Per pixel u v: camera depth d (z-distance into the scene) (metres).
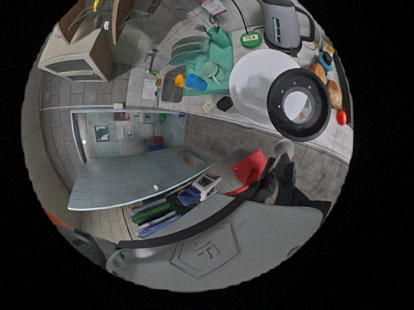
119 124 1.947
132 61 0.698
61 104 0.277
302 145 0.373
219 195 0.059
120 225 0.540
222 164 1.198
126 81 0.822
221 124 1.215
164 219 0.744
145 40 0.391
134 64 0.763
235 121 0.340
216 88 0.393
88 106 0.567
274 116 0.083
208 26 0.266
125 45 0.402
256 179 0.612
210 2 0.097
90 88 0.536
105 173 0.626
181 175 0.941
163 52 0.578
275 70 0.141
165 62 0.774
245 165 0.908
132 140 2.304
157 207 0.889
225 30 0.266
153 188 0.672
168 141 2.527
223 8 0.114
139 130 2.400
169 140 2.473
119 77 0.746
